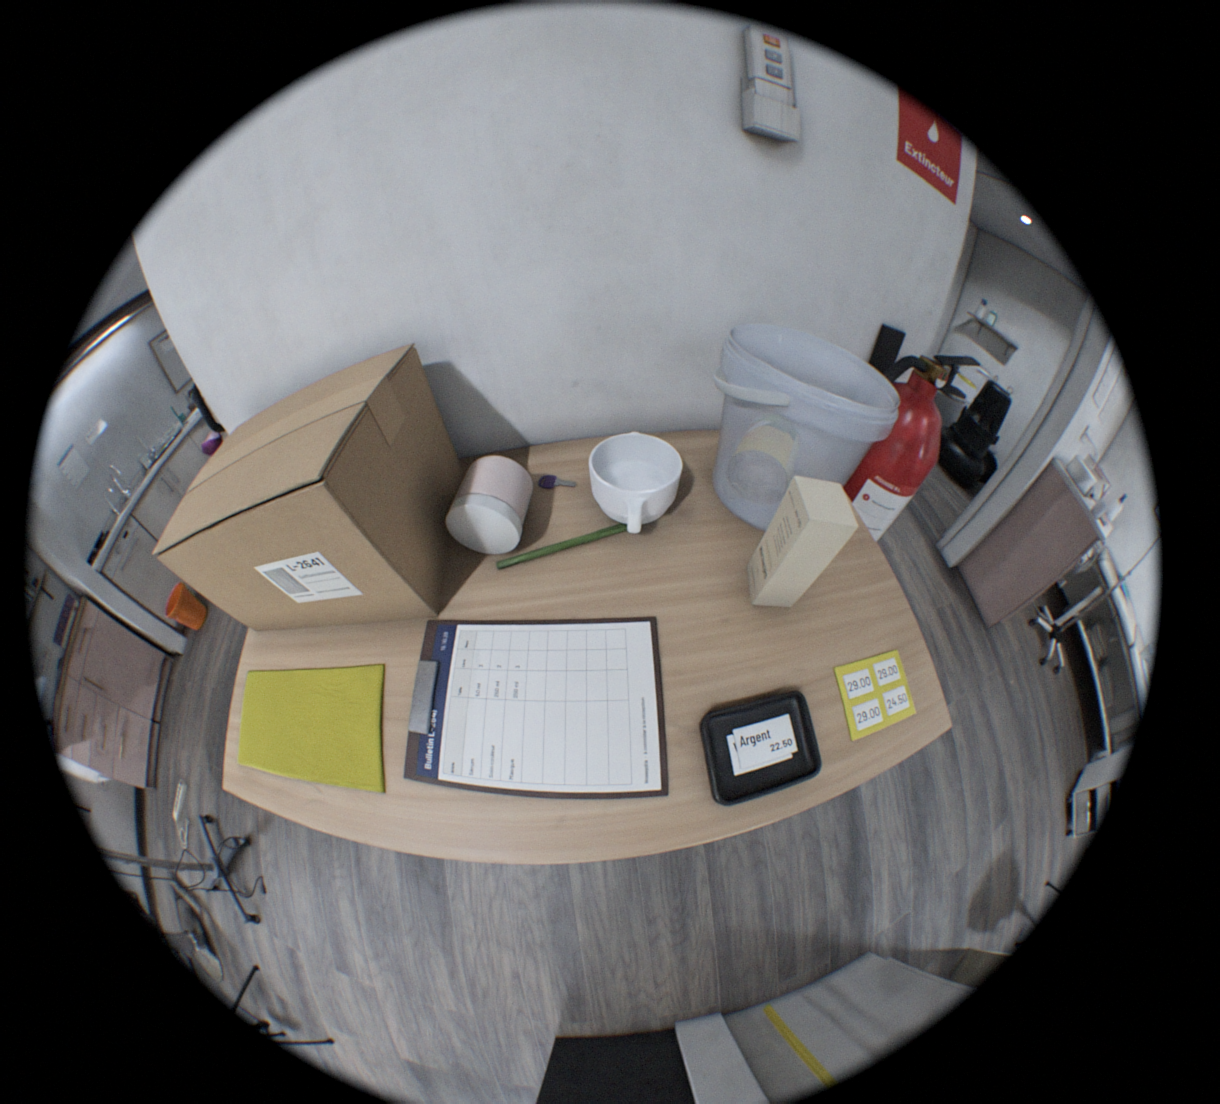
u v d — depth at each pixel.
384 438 0.241
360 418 0.203
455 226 0.207
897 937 0.348
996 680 0.798
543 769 0.240
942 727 0.208
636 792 0.227
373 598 0.282
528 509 0.396
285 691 0.273
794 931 0.515
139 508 0.795
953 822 0.546
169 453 1.009
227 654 1.120
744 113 0.094
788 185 0.165
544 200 0.200
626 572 0.341
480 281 0.268
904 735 0.216
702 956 0.524
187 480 1.235
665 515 0.379
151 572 0.919
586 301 0.306
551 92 0.090
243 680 0.278
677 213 0.217
